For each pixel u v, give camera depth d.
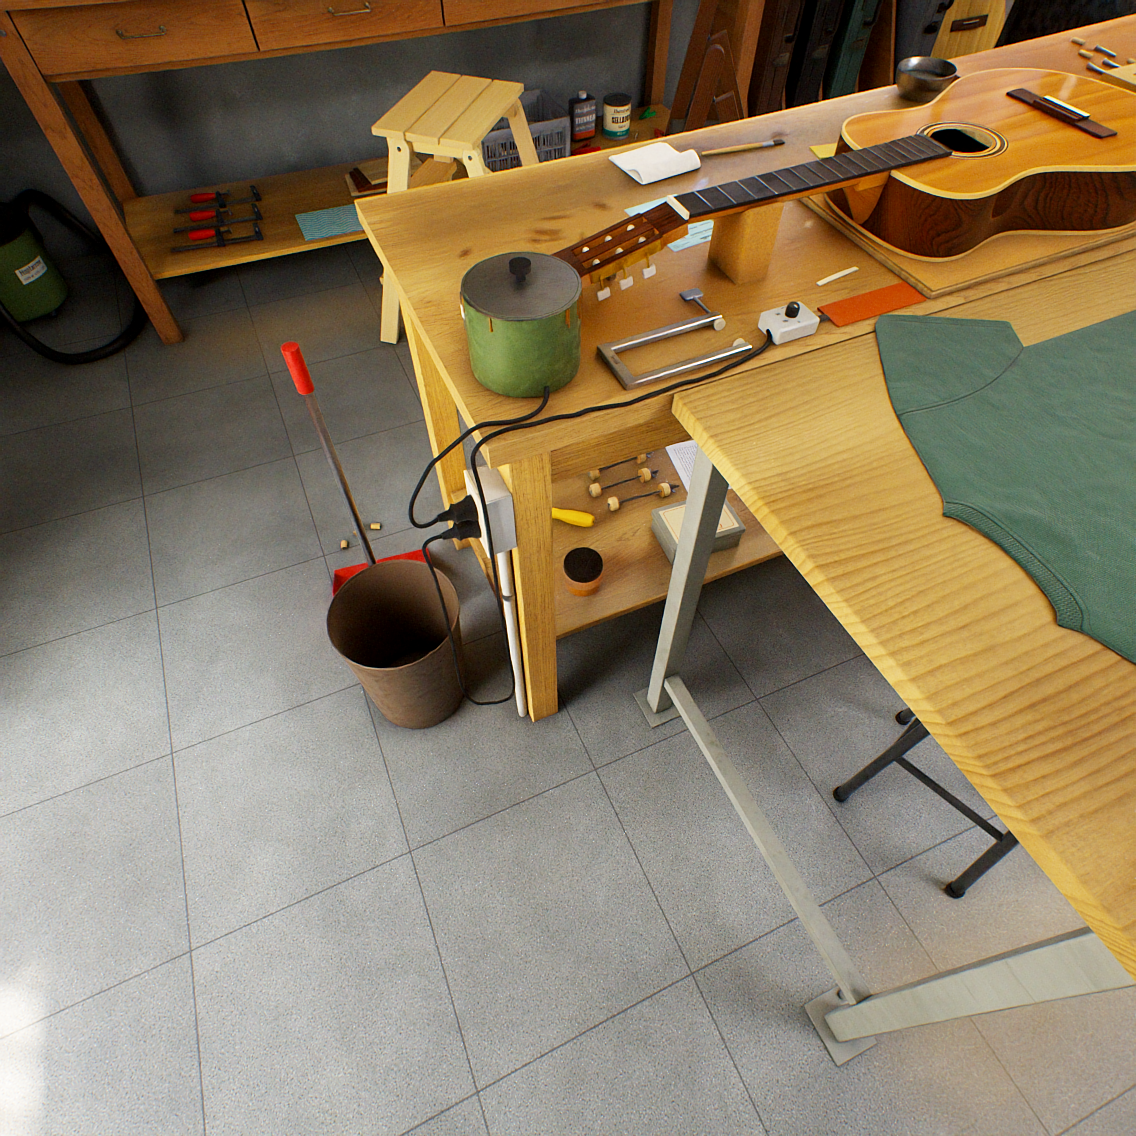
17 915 1.318
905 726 1.532
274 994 1.238
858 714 1.548
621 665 1.620
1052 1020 1.221
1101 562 0.726
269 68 2.452
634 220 0.967
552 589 1.164
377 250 1.139
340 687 1.587
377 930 1.295
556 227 1.139
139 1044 1.200
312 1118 1.140
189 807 1.430
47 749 1.506
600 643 1.655
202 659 1.632
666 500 1.632
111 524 1.876
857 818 1.414
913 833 1.398
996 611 0.696
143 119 2.420
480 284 0.828
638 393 0.895
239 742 1.511
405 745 1.505
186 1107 1.151
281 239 2.353
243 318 2.428
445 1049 1.190
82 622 1.693
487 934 1.290
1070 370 0.909
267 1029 1.209
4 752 1.503
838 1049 1.187
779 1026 1.209
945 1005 0.843
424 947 1.278
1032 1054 1.193
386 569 1.409
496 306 0.804
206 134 2.515
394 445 2.058
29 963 1.273
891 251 1.068
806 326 0.948
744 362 0.932
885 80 3.023
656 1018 1.215
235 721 1.540
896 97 1.422
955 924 1.304
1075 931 0.653
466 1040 1.197
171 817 1.418
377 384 2.224
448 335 0.968
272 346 2.337
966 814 1.200
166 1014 1.224
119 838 1.396
